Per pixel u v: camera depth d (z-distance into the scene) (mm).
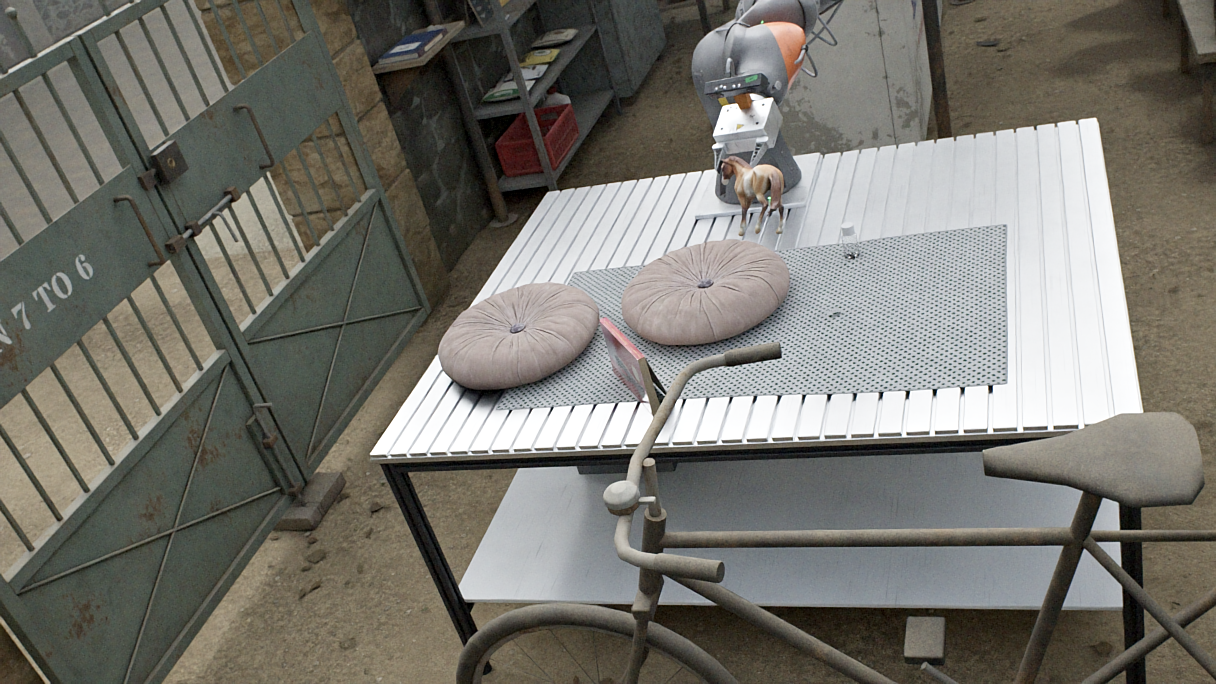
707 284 2668
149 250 3203
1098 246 2485
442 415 2638
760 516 2813
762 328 2576
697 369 2013
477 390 2690
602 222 3285
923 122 4814
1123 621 2304
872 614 2769
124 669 3046
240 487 3517
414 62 4455
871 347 2398
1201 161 4122
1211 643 2446
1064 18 5609
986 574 2462
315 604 3384
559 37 5706
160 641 3172
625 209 3317
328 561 3540
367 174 4280
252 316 3620
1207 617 2504
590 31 5823
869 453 2206
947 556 2536
